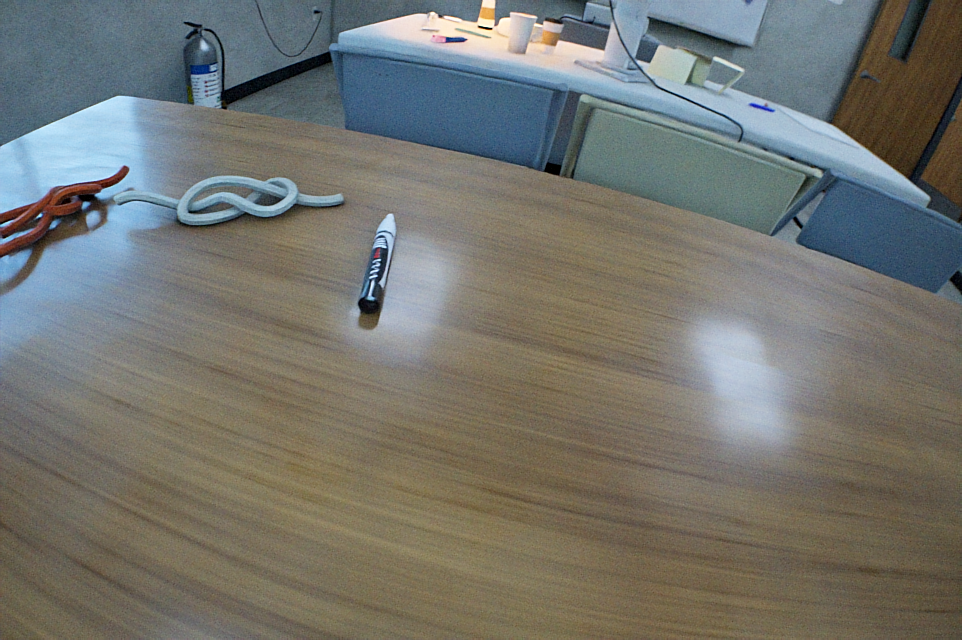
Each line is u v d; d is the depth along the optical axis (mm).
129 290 314
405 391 288
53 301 290
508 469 256
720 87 1671
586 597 205
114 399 243
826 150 1188
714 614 203
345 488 232
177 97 2326
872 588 215
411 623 186
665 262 467
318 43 3667
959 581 217
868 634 194
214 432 242
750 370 355
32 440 210
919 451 307
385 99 877
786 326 415
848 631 196
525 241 452
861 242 841
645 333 370
